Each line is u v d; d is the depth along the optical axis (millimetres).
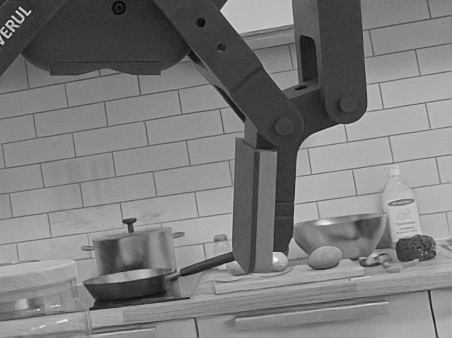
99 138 2607
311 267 2009
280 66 2505
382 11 2454
